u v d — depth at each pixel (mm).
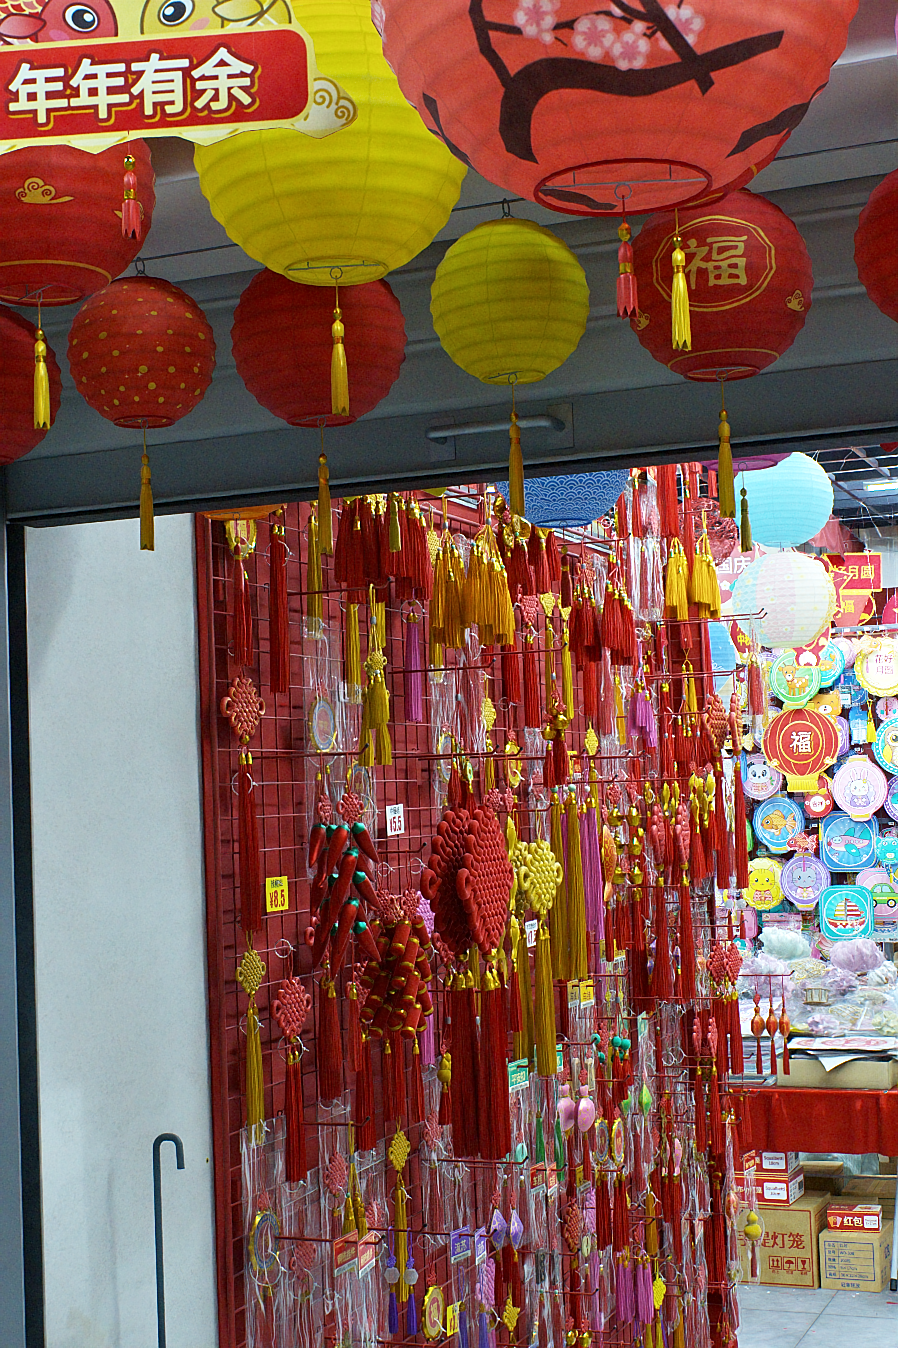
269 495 2076
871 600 10236
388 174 1498
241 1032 2850
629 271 1155
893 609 10111
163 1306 2502
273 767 2992
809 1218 7128
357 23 1500
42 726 2428
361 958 3155
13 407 1947
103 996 2522
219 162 1519
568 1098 3702
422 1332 3395
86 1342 2440
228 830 2848
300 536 3124
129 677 2625
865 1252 7058
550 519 2233
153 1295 2593
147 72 1296
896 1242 7106
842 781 9584
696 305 1638
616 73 1064
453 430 1965
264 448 2104
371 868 3306
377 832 3337
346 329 1781
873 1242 7048
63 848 2456
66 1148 2424
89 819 2515
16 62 1306
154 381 1874
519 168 1139
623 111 1081
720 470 1697
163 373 1872
